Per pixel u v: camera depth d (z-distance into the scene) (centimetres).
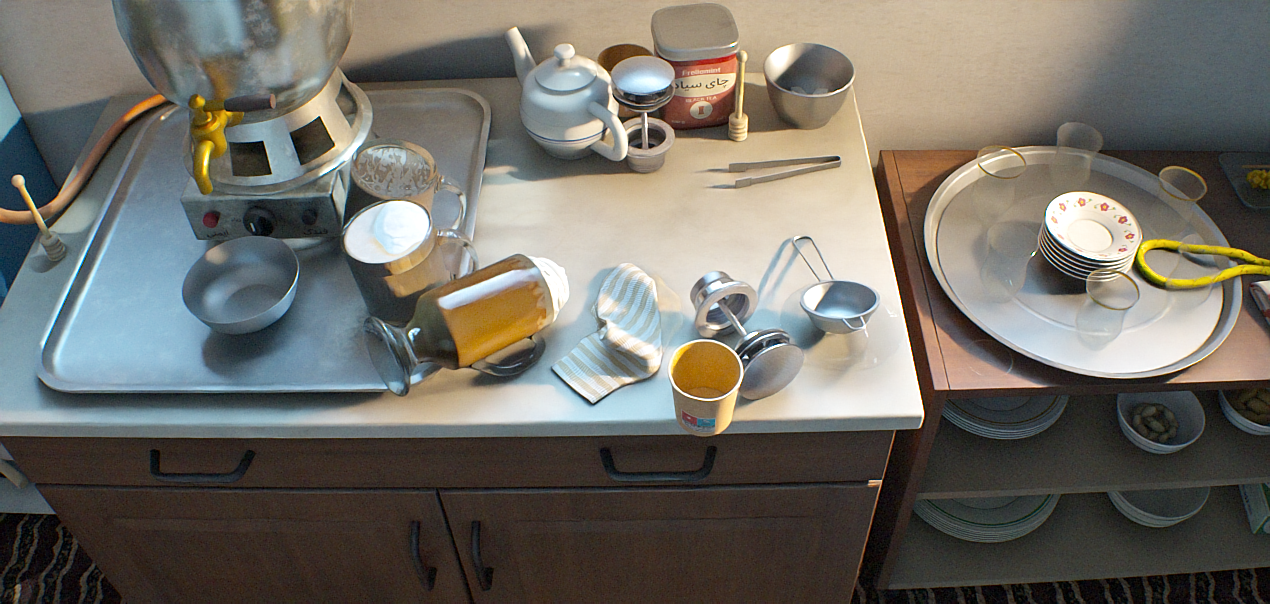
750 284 103.2
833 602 124.2
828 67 120.0
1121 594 146.6
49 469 103.9
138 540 114.1
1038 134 135.7
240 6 86.7
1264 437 129.1
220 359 97.6
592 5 121.8
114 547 115.3
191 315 101.4
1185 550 141.3
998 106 132.4
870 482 106.0
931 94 131.2
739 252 106.1
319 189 102.2
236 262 102.7
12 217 105.6
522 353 97.9
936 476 127.0
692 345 90.3
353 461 102.2
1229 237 123.6
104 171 116.9
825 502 108.0
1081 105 132.1
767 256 105.7
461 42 125.2
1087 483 125.6
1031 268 120.1
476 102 120.8
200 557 116.6
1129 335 113.1
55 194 139.5
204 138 89.7
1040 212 126.3
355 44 125.1
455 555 115.7
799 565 118.1
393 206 97.0
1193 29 123.3
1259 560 139.6
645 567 117.4
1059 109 132.7
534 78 111.9
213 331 99.9
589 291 102.9
